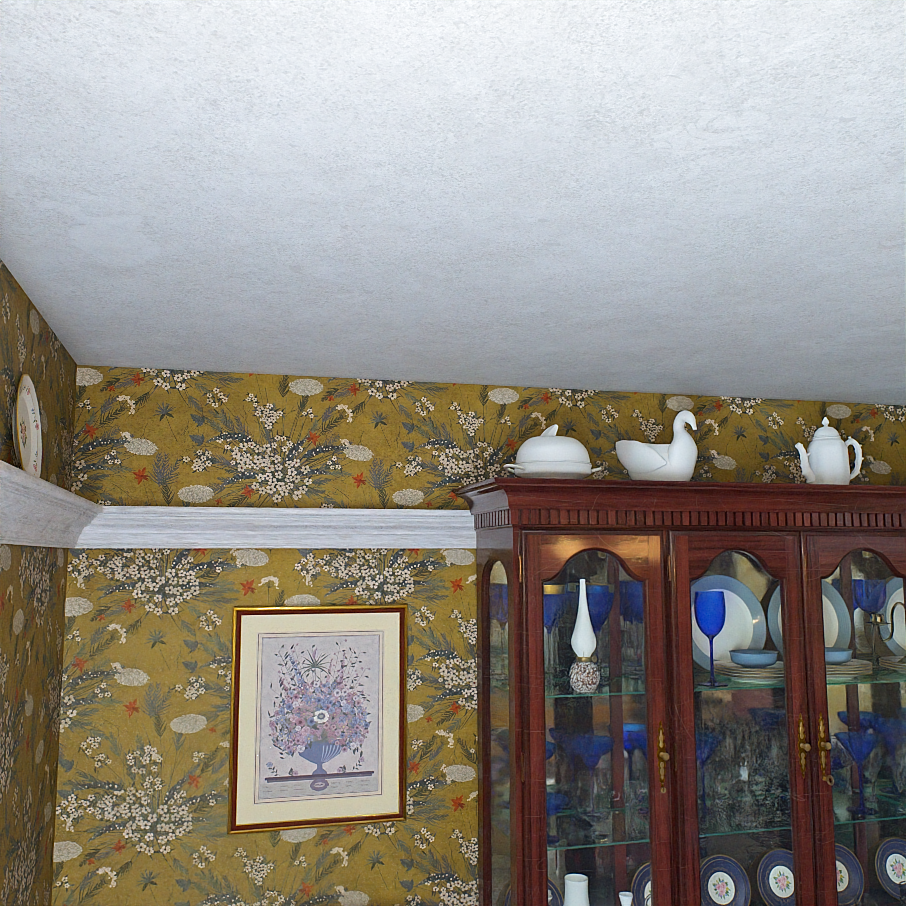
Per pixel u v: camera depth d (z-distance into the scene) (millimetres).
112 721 2119
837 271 1492
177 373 2251
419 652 2326
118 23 796
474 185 1144
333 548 2300
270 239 1336
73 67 867
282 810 2180
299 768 2201
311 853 2200
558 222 1271
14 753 1617
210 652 2194
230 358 2128
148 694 2146
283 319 1782
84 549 2147
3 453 1472
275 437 2295
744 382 2437
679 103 939
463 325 1832
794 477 2678
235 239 1335
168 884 2109
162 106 942
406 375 2331
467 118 970
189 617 2191
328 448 2327
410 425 2391
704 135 1010
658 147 1039
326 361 2163
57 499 1571
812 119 974
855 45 833
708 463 2609
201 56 849
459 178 1123
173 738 2149
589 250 1387
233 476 2257
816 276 1519
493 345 2005
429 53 845
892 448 2781
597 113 960
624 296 1632
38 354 1729
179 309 1709
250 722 2181
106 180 1126
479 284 1558
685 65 866
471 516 2322
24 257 1412
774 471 2663
